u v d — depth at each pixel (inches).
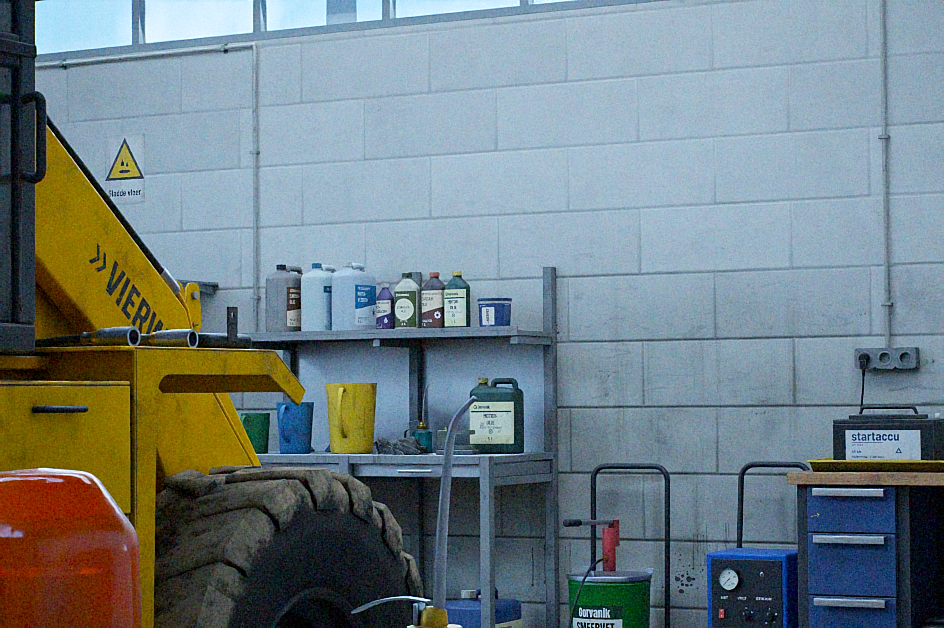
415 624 61.17
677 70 328.31
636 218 330.60
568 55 336.67
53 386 146.61
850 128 315.82
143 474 155.21
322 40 357.20
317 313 343.44
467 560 341.90
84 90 378.92
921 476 285.44
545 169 337.85
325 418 354.05
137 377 154.90
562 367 335.46
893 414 293.53
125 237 178.26
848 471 293.54
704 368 324.82
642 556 328.42
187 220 368.14
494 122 342.18
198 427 186.63
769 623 302.03
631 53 331.84
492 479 315.70
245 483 174.80
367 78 352.93
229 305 363.72
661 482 327.40
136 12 377.94
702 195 325.84
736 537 321.69
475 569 341.21
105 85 376.88
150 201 371.76
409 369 345.70
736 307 322.83
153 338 163.29
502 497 339.51
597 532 331.92
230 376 175.36
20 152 153.55
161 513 171.18
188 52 368.20
